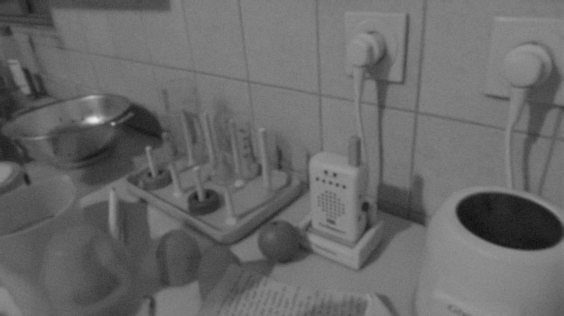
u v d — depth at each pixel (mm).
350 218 454
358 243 458
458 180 487
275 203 565
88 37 989
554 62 363
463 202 356
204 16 671
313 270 465
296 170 677
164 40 776
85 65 1069
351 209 447
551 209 329
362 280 445
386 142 534
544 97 381
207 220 565
